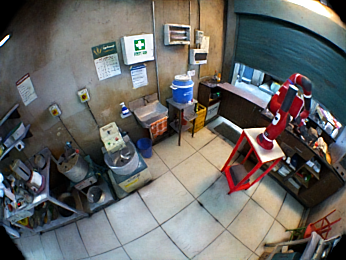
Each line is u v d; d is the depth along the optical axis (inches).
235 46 65.85
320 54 20.25
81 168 38.01
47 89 26.23
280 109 27.46
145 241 37.79
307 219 24.74
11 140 14.29
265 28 42.03
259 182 57.95
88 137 50.34
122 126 61.41
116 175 47.27
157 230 42.66
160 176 65.85
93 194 47.49
